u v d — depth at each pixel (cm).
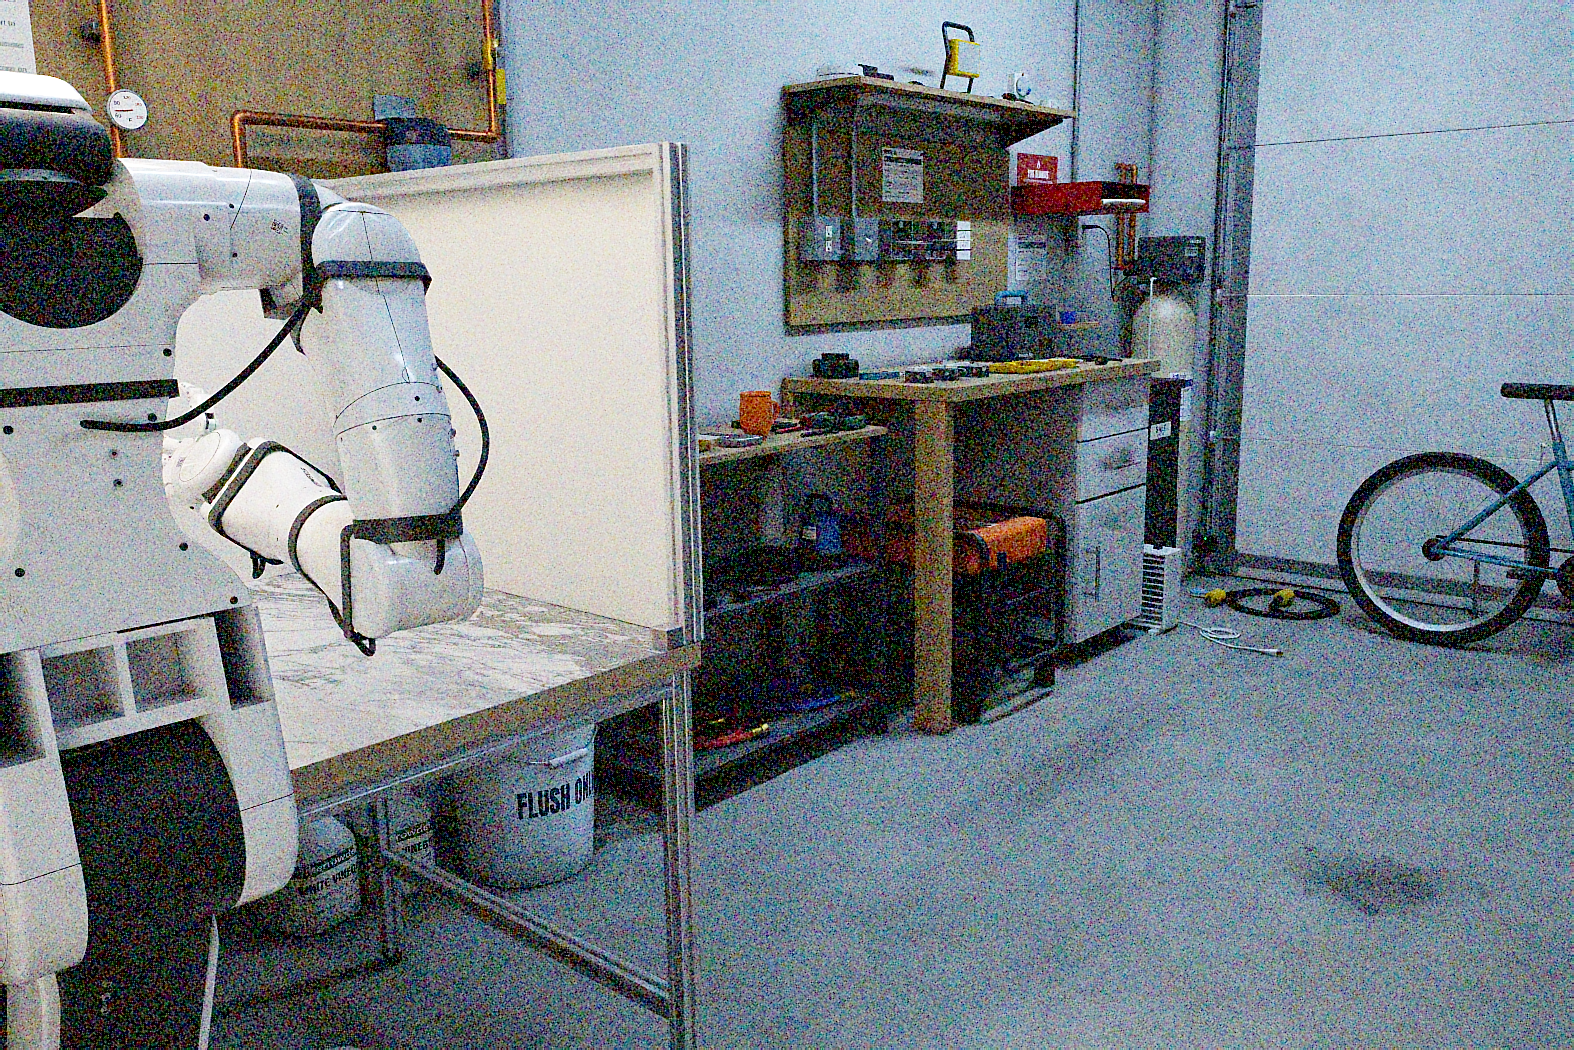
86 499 89.5
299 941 232.8
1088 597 382.9
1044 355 404.4
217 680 94.0
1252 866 256.1
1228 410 485.7
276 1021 207.8
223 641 101.4
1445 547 395.7
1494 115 412.8
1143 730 332.3
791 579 307.9
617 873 257.4
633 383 165.1
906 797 292.3
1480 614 394.4
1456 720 336.0
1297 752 315.6
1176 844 266.4
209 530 194.7
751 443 287.3
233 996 215.2
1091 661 391.3
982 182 406.5
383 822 219.0
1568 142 400.8
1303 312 462.1
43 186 87.6
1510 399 422.7
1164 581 415.5
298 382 202.8
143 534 92.1
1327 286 455.2
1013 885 249.7
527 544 185.3
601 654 158.8
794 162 338.7
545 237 172.2
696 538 161.4
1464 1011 205.4
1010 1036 200.6
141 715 92.0
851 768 309.9
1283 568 480.6
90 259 90.5
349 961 225.7
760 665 354.5
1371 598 413.5
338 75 240.4
